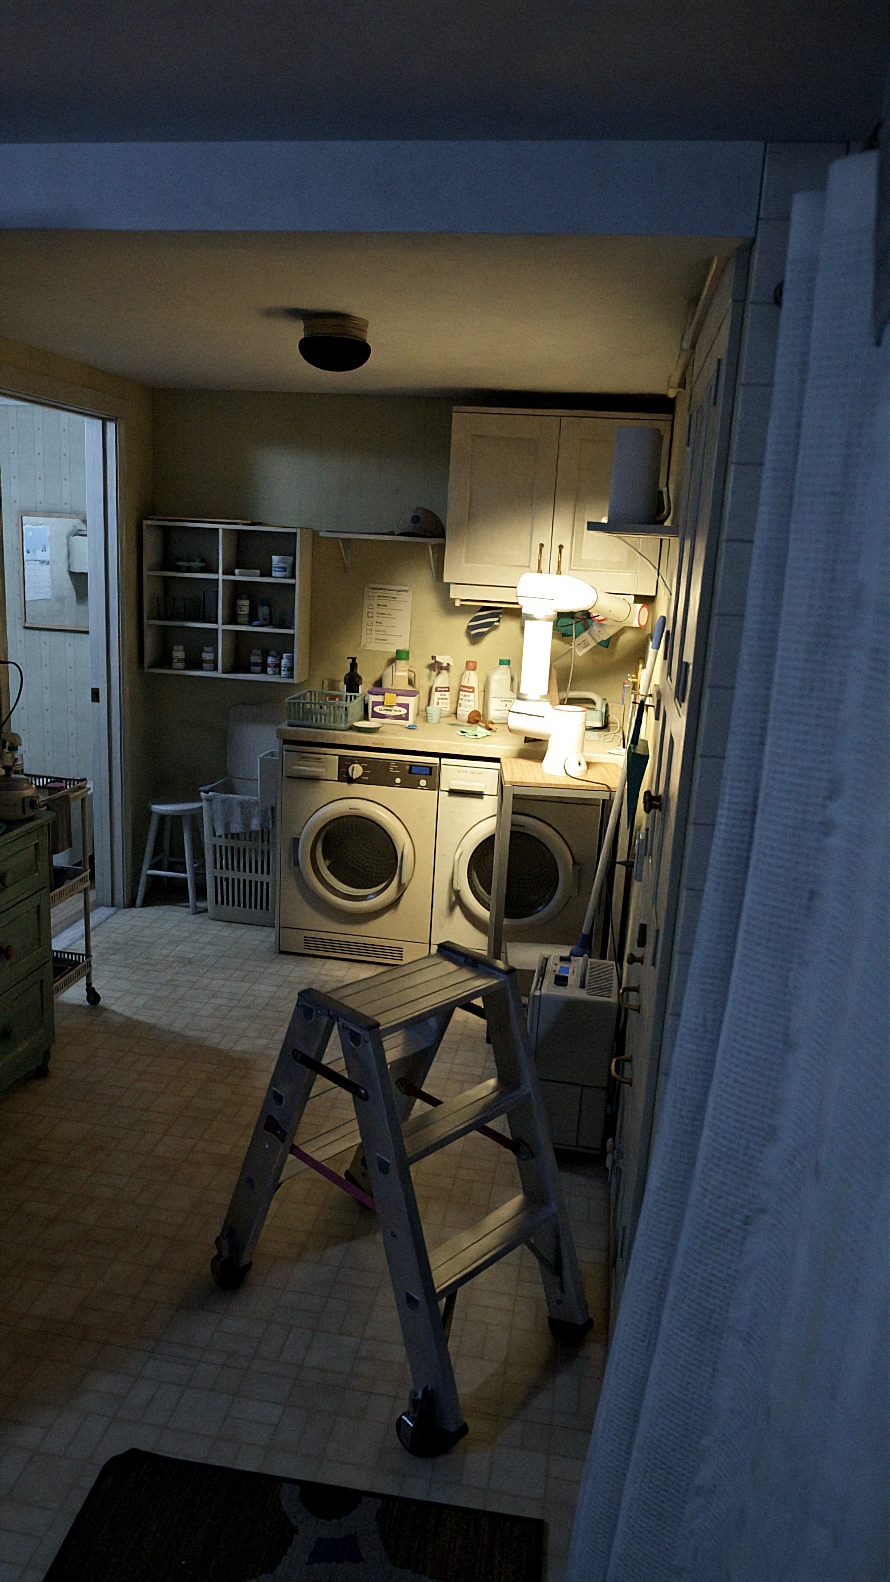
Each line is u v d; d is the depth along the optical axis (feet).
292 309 8.727
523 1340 7.218
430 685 14.543
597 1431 4.281
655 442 8.351
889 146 2.362
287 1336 7.135
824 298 2.799
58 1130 9.392
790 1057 3.160
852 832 2.916
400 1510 5.850
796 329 3.063
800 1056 3.130
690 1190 3.479
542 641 11.169
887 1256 2.113
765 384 4.825
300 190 4.980
